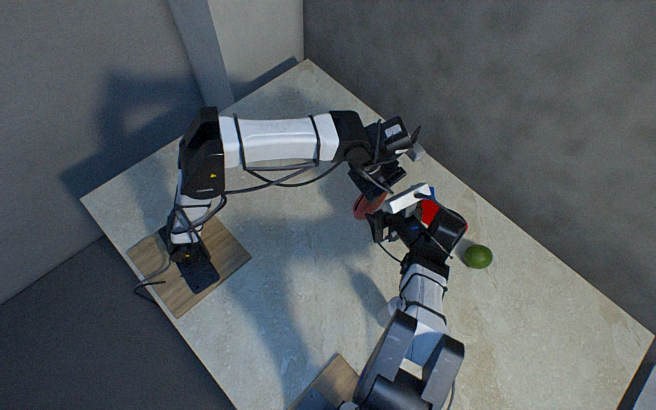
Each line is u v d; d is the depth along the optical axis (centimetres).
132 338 152.2
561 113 79.8
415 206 68.9
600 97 71.9
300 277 87.0
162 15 119.9
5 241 135.1
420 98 108.9
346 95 115.0
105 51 114.4
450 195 100.2
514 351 82.2
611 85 69.2
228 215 93.3
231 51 113.2
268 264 87.9
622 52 64.6
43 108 112.6
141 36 119.5
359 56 117.2
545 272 91.5
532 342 83.4
